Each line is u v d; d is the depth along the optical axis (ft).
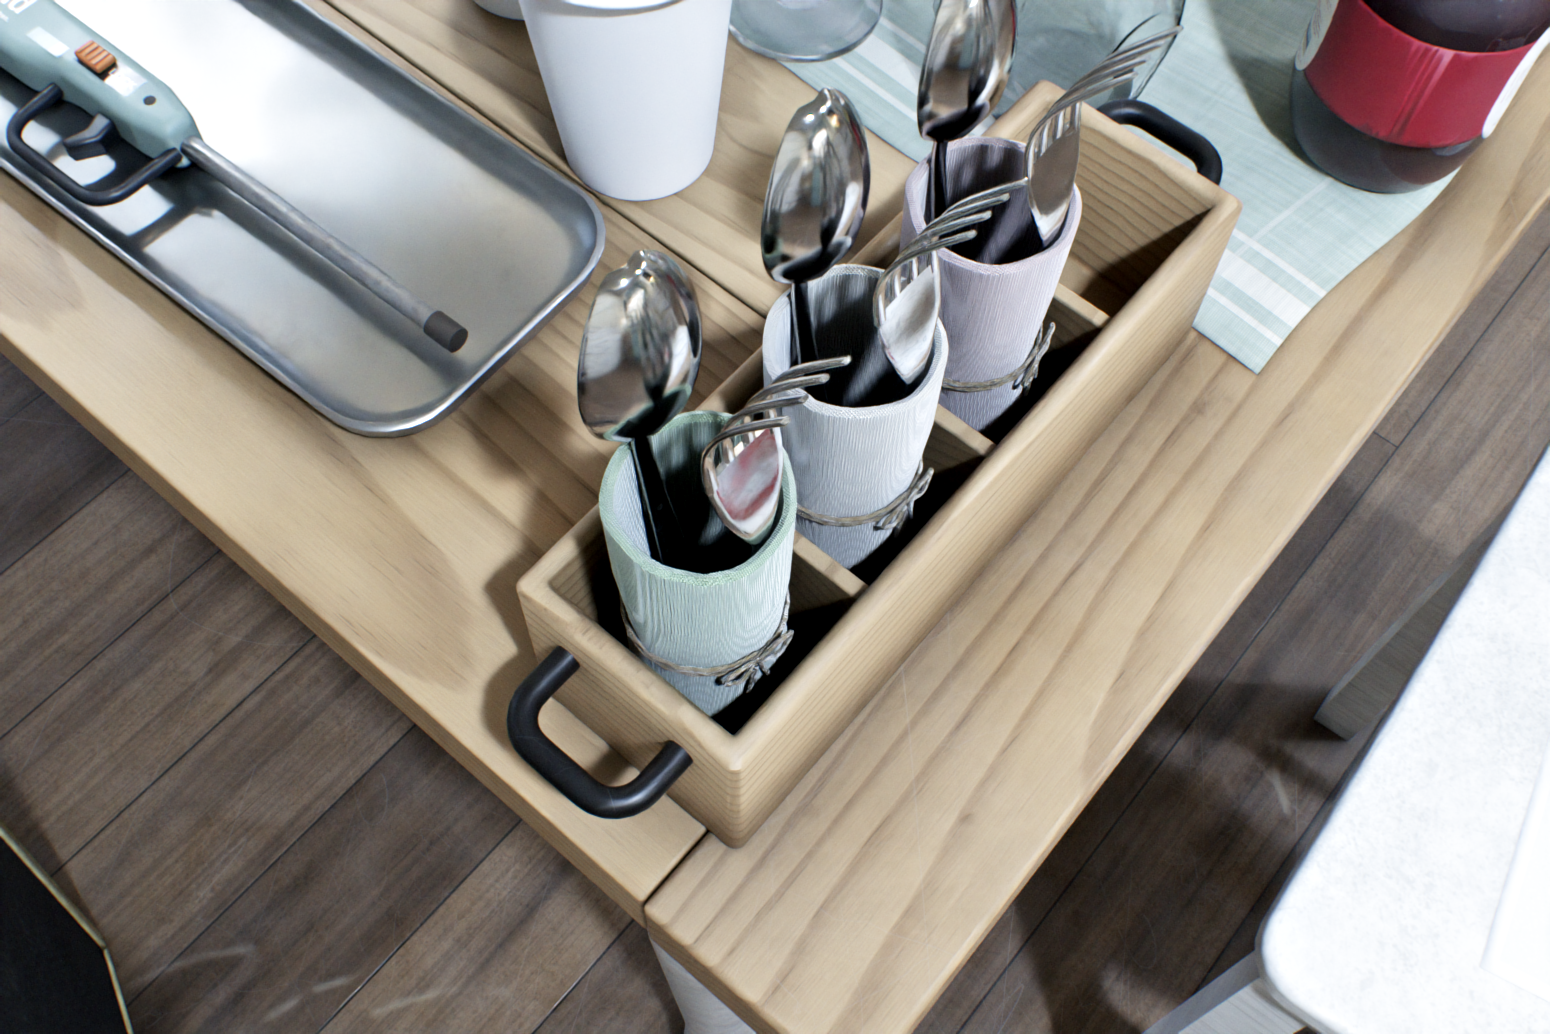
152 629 4.300
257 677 4.244
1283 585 4.499
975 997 3.904
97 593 4.346
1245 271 1.916
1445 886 2.552
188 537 4.441
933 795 1.583
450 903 3.968
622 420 1.145
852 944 1.507
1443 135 1.843
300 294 1.837
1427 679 2.730
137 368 1.794
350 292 1.841
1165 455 1.789
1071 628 1.679
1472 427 4.787
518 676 1.628
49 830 4.020
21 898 3.261
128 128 1.874
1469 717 2.698
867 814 1.570
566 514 1.723
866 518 1.470
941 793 1.584
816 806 1.572
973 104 1.308
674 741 1.397
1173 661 1.665
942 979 1.497
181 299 1.779
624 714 1.454
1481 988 2.473
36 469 4.529
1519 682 2.734
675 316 1.100
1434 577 4.530
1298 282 1.911
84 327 1.818
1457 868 2.567
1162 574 1.715
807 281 1.279
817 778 1.587
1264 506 1.761
